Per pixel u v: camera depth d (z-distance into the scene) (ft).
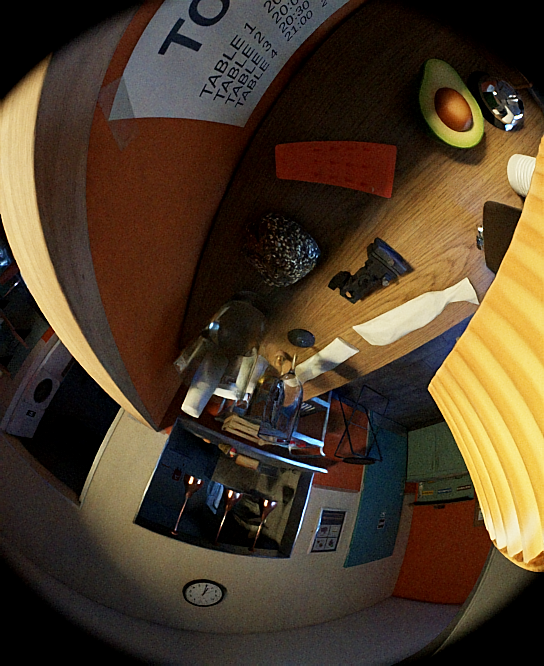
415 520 5.843
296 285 1.103
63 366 4.259
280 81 0.352
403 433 8.469
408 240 0.736
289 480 6.812
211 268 1.161
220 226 0.941
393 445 7.718
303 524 4.478
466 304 0.825
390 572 3.894
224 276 1.184
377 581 3.503
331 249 0.894
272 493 7.081
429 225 0.648
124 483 3.097
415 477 6.680
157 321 1.030
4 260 2.364
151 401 1.968
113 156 0.196
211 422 5.090
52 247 0.171
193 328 1.686
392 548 4.626
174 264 0.836
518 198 0.323
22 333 2.705
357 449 6.907
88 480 2.703
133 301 0.643
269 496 6.799
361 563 3.908
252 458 5.944
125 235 0.397
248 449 4.593
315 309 1.191
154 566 2.073
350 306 1.103
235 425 4.138
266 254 0.855
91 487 2.538
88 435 10.078
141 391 1.359
